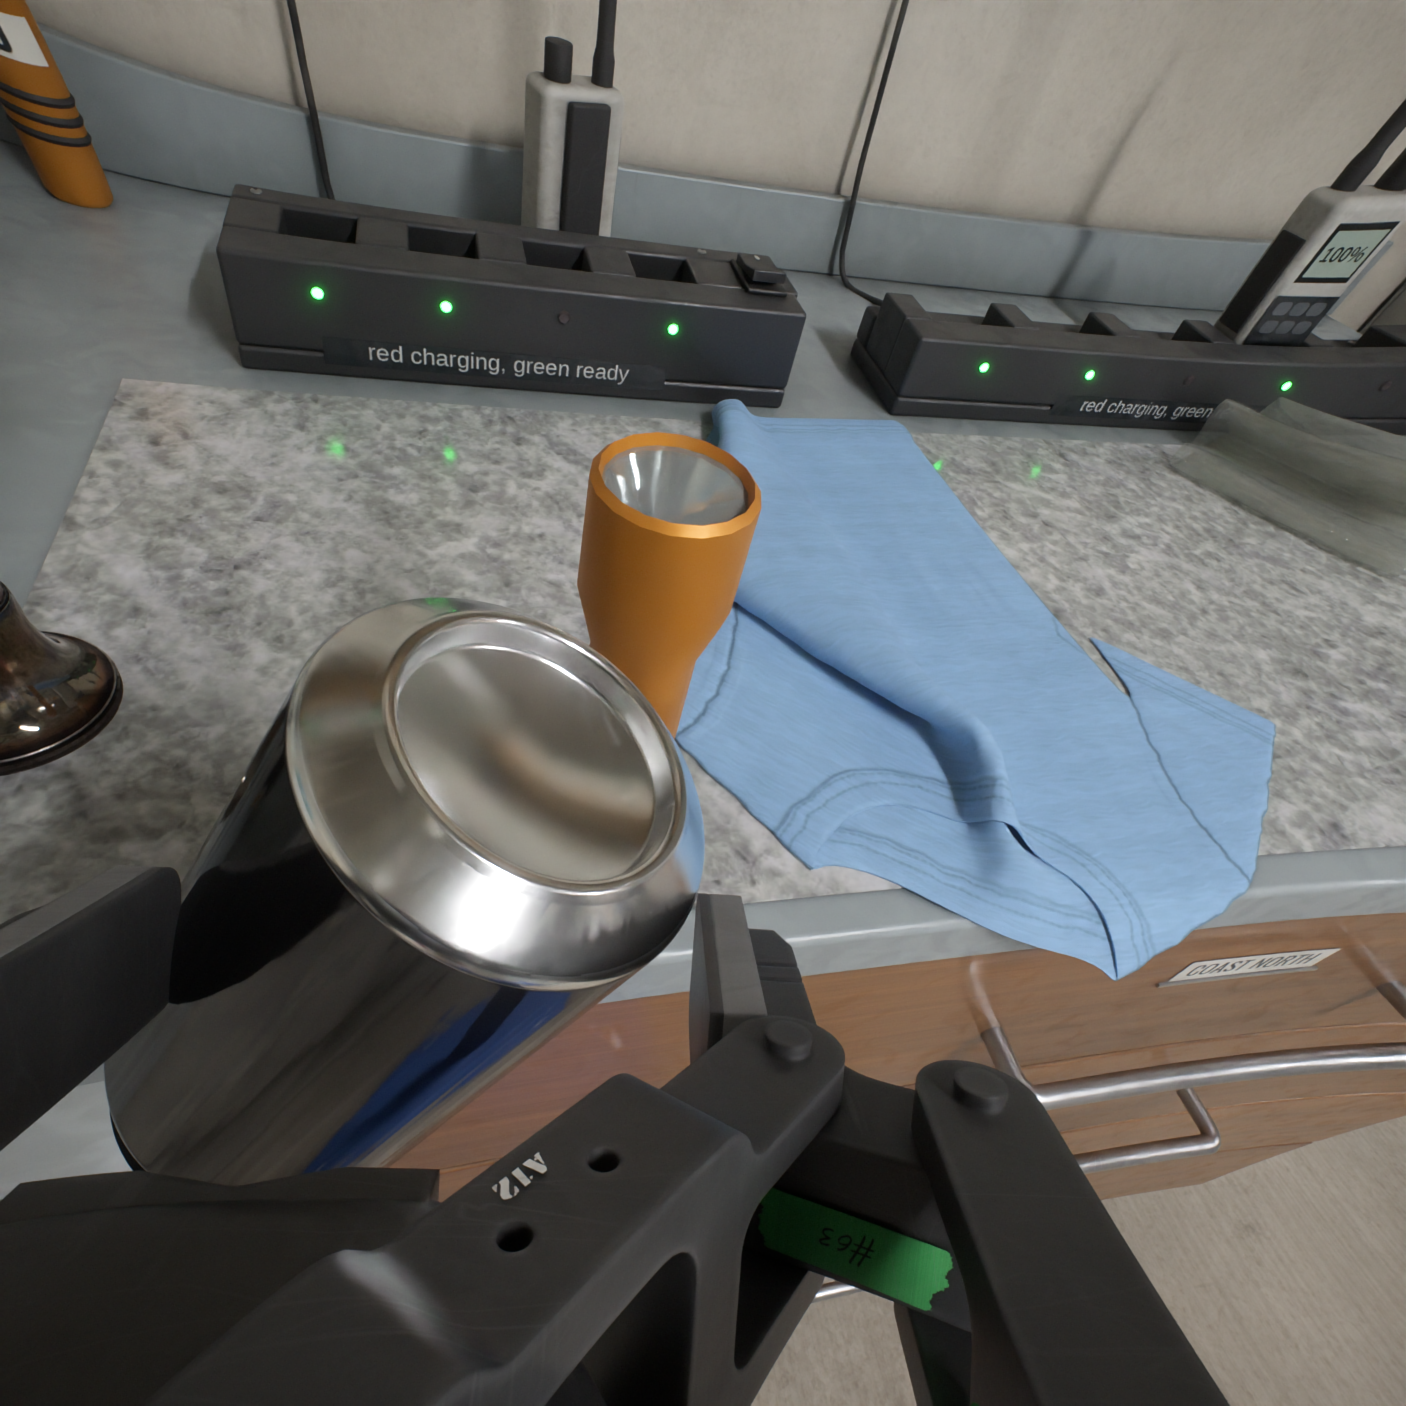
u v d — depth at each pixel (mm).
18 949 103
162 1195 69
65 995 109
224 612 359
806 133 693
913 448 567
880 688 378
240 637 351
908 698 371
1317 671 478
